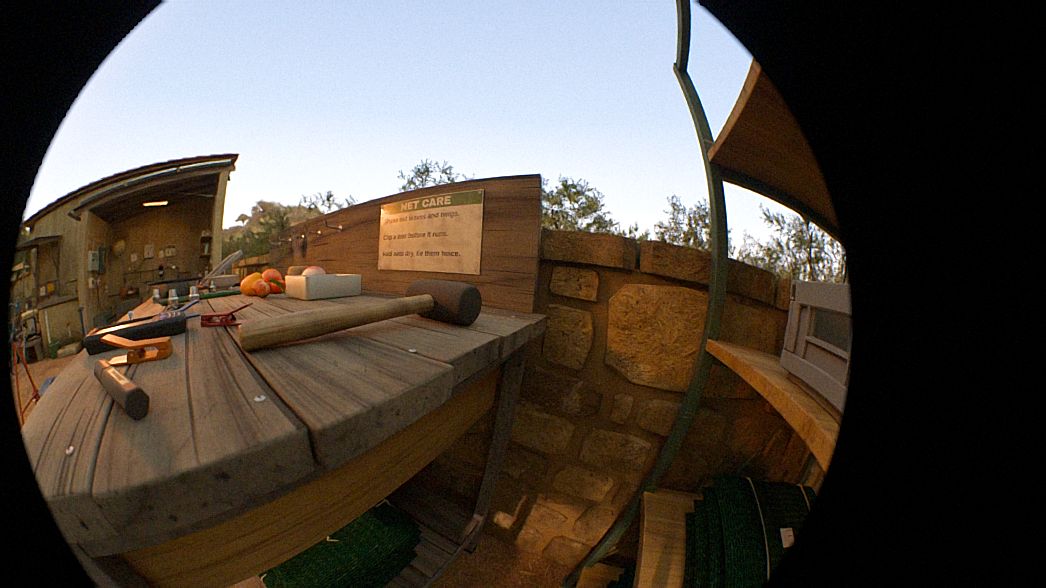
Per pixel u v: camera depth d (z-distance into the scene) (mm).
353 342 247
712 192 211
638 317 402
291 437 101
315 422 112
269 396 128
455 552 525
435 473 858
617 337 438
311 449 119
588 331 478
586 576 394
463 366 237
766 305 191
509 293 520
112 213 1671
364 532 405
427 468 856
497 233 512
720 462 261
